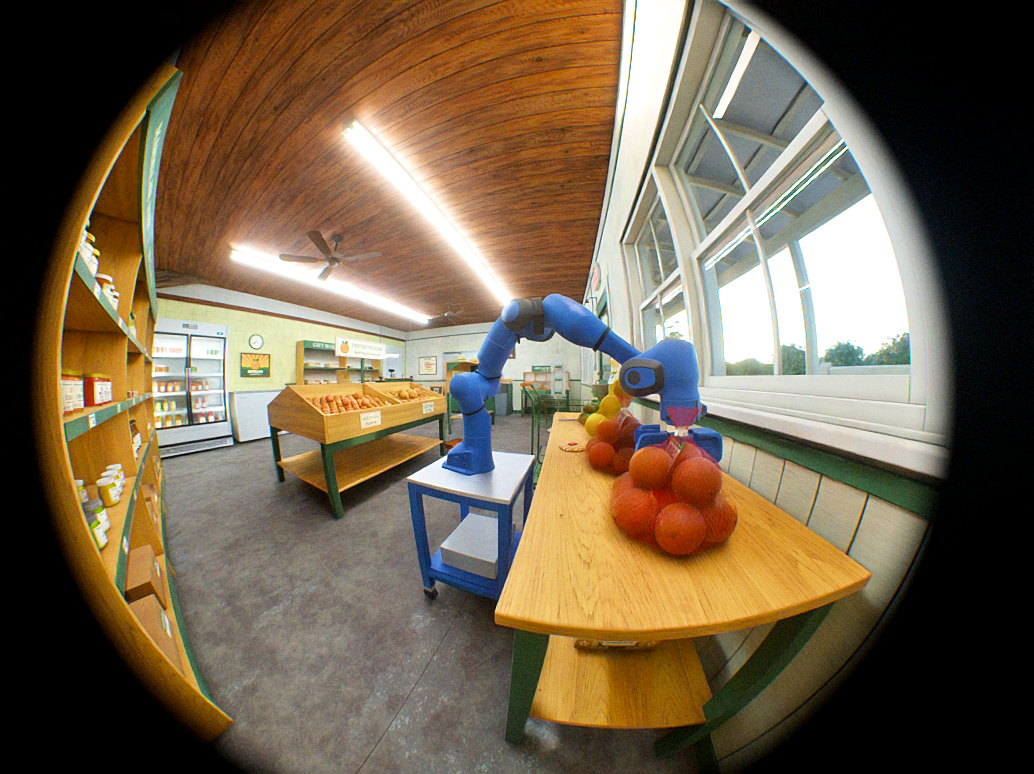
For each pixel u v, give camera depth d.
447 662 0.470
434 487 0.709
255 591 0.520
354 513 1.395
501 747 0.189
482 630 0.620
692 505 0.222
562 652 0.343
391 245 2.430
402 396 2.301
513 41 0.418
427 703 0.311
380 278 3.336
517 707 0.191
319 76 0.418
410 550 1.098
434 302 4.783
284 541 0.917
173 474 1.059
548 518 0.352
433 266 3.120
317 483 1.377
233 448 2.172
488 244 2.586
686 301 0.713
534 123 0.947
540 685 0.262
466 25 0.332
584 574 0.216
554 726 0.239
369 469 1.771
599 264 2.402
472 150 1.192
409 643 0.529
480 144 1.138
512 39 0.407
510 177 1.479
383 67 0.489
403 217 1.930
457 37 0.391
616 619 0.144
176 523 0.604
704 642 0.275
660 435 0.401
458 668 0.450
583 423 1.076
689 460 0.237
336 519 1.278
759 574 0.123
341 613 0.592
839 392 0.157
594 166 1.261
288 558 0.801
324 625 0.509
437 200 1.738
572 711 0.190
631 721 0.137
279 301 3.443
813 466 0.173
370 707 0.259
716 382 0.599
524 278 3.628
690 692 0.147
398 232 2.182
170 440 1.343
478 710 0.303
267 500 1.276
